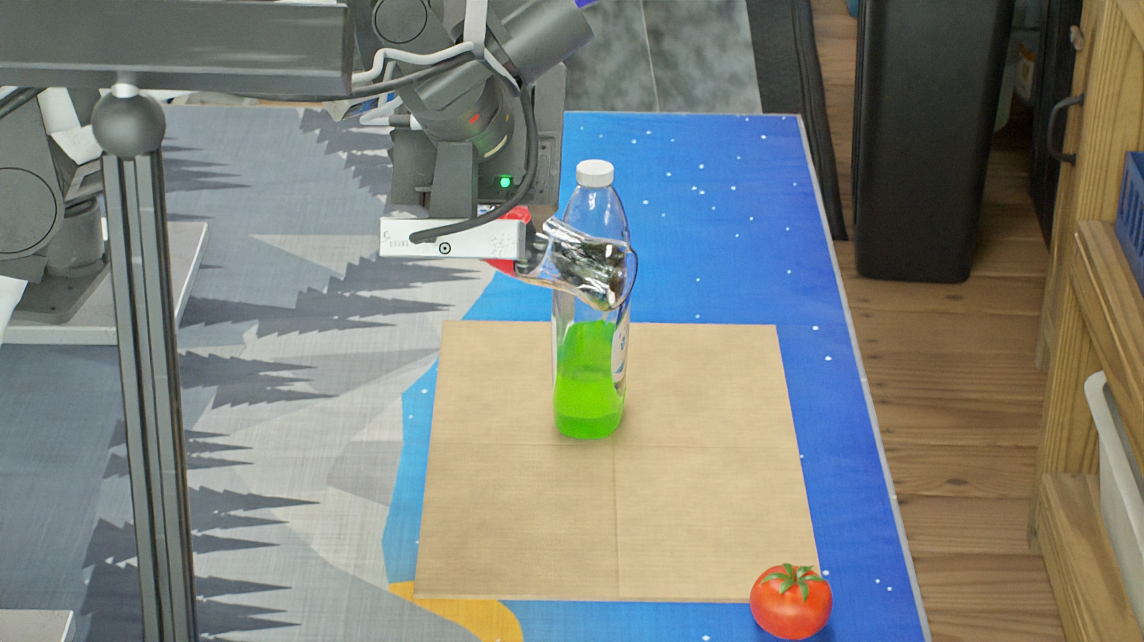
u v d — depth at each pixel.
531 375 1.835
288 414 1.778
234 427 1.759
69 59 0.788
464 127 1.335
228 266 2.017
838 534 1.635
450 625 1.524
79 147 1.835
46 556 1.591
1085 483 2.909
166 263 0.848
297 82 0.796
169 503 0.885
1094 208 2.748
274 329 1.909
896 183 3.624
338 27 0.789
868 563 1.601
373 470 1.704
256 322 1.920
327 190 2.172
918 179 3.617
